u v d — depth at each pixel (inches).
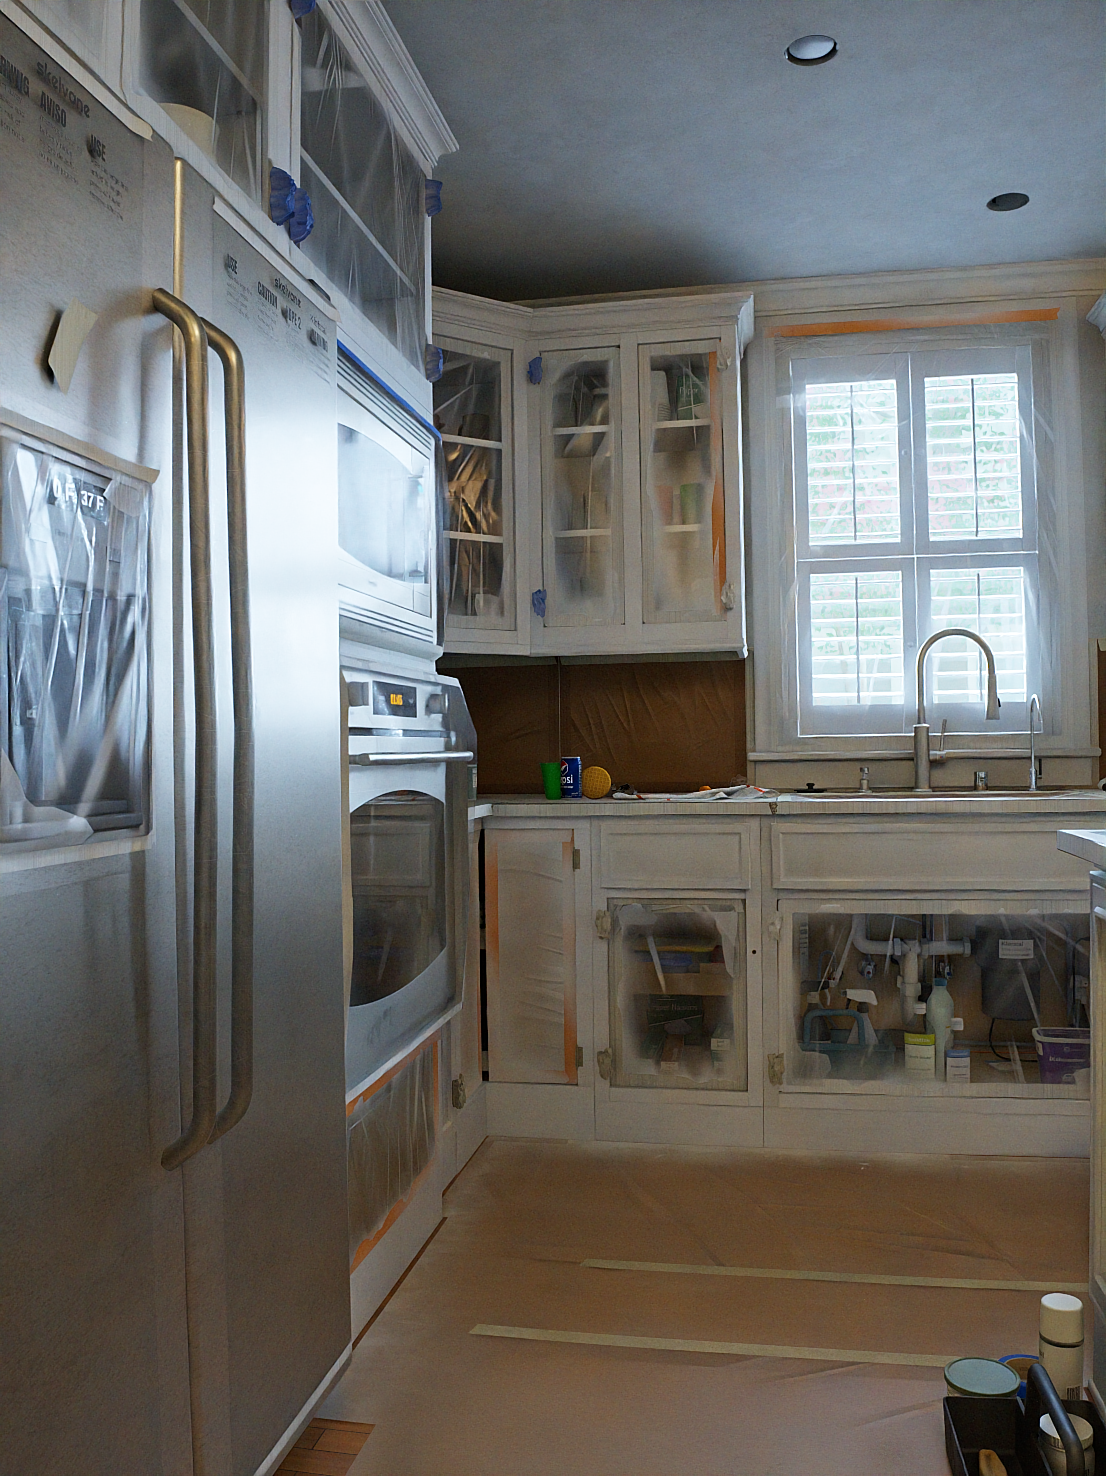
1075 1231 96.37
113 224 45.90
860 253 133.54
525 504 136.02
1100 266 134.69
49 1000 41.27
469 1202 106.32
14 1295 38.65
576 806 122.62
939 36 91.03
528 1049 125.07
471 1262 93.64
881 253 133.52
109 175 45.57
